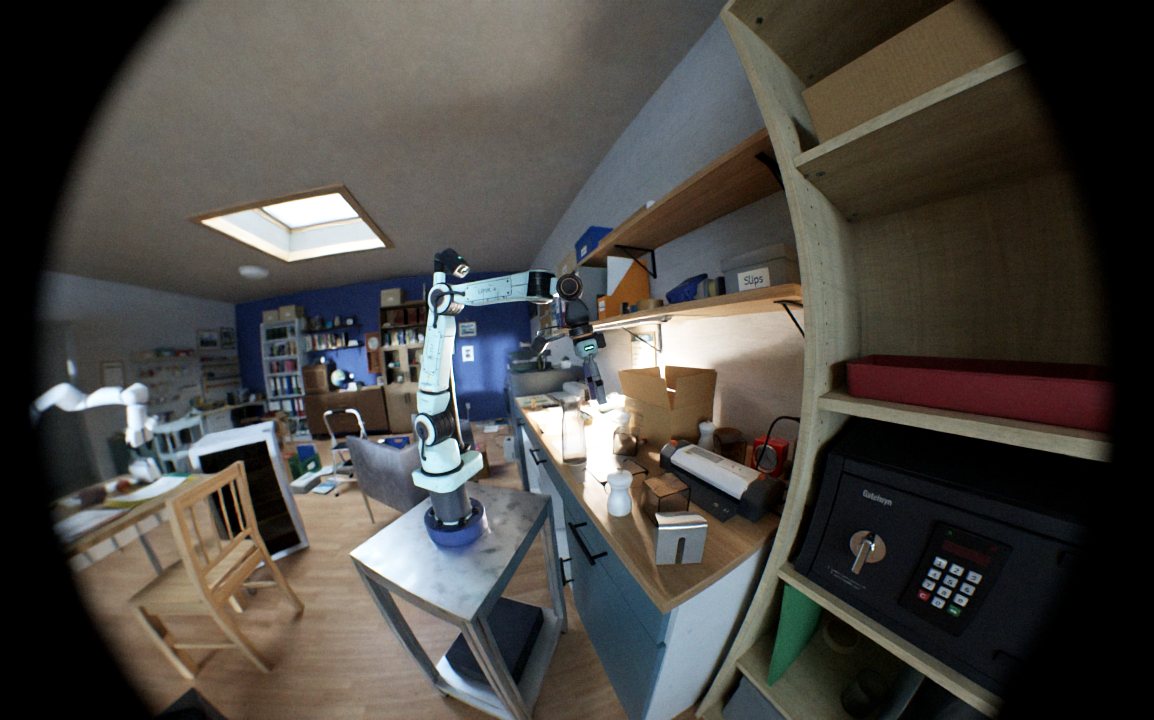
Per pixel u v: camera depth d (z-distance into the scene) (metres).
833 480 0.268
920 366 0.260
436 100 0.822
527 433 1.525
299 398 2.874
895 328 0.321
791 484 0.310
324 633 0.572
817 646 0.309
